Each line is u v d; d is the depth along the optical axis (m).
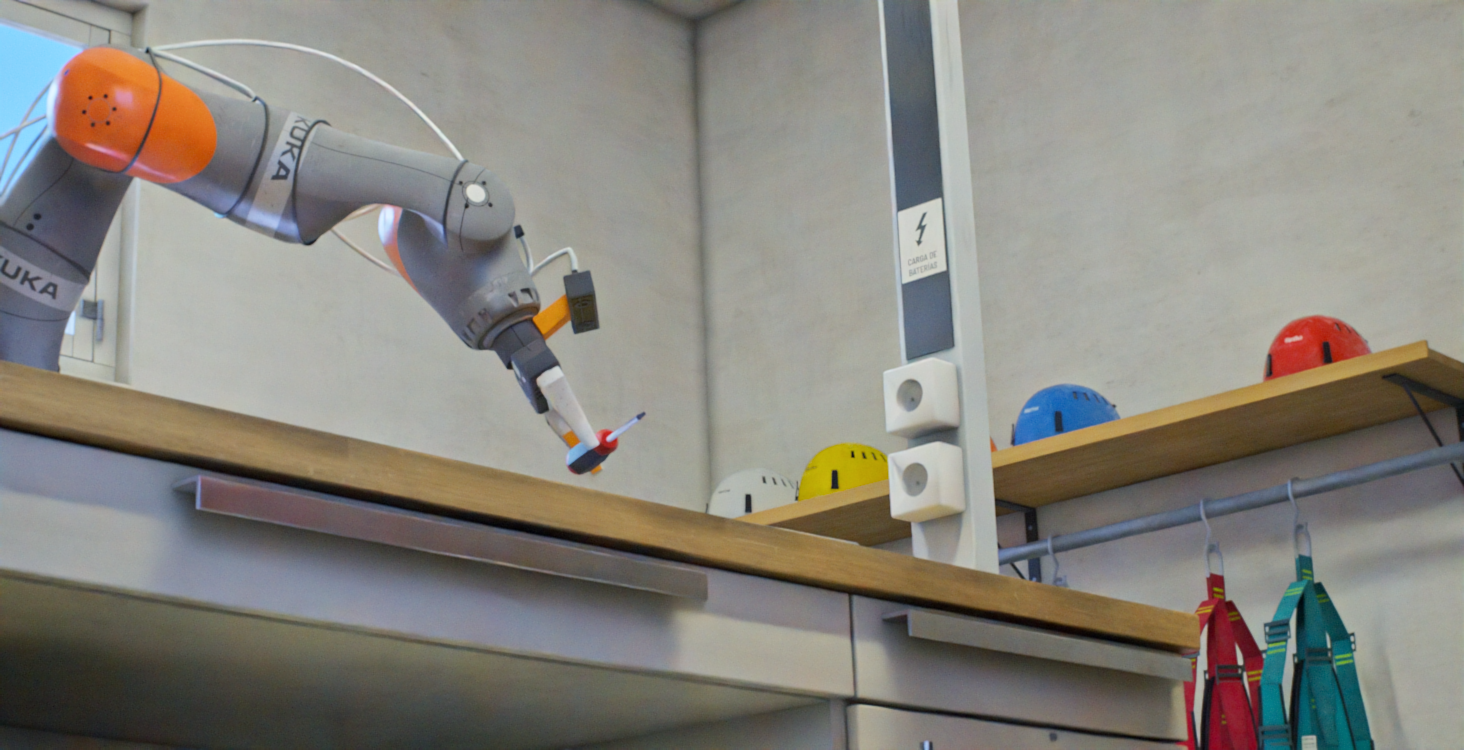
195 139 2.471
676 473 5.565
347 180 2.522
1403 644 4.362
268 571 1.679
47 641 1.741
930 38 2.923
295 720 2.127
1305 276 4.653
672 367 5.636
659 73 5.835
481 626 1.818
